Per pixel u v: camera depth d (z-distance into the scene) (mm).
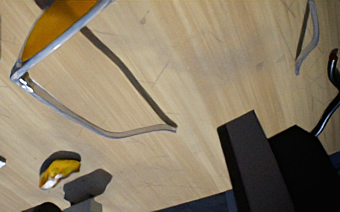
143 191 358
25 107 275
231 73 251
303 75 253
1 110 277
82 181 344
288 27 224
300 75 253
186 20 222
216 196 1909
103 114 280
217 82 257
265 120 286
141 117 282
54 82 257
